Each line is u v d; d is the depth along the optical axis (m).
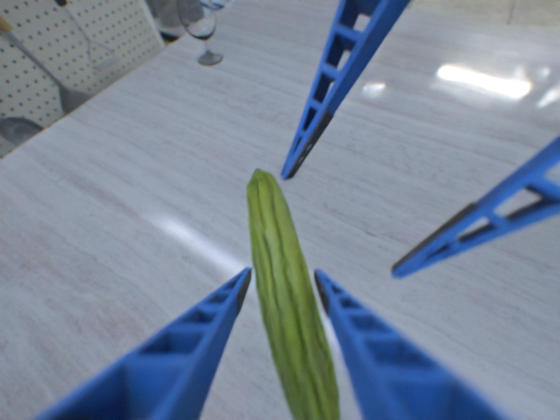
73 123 0.484
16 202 0.388
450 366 0.250
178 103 0.502
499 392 0.238
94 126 0.477
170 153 0.428
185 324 0.071
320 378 0.102
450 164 0.385
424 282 0.294
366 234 0.330
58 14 0.571
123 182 0.399
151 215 0.363
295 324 0.107
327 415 0.100
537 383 0.240
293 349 0.104
